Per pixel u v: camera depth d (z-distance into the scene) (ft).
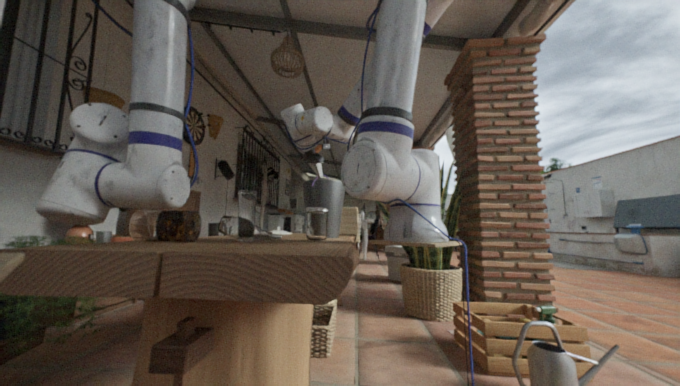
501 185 5.816
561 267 14.489
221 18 7.846
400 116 2.178
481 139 5.987
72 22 5.519
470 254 6.356
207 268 1.422
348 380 3.237
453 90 7.396
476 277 6.037
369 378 3.289
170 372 1.505
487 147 6.006
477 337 3.688
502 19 6.285
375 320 5.393
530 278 5.573
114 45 6.890
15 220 4.982
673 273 12.599
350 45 8.186
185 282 1.425
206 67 10.899
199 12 7.948
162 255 1.470
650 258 12.850
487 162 5.964
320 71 9.949
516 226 5.687
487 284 5.589
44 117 5.455
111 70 6.793
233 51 9.850
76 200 1.663
